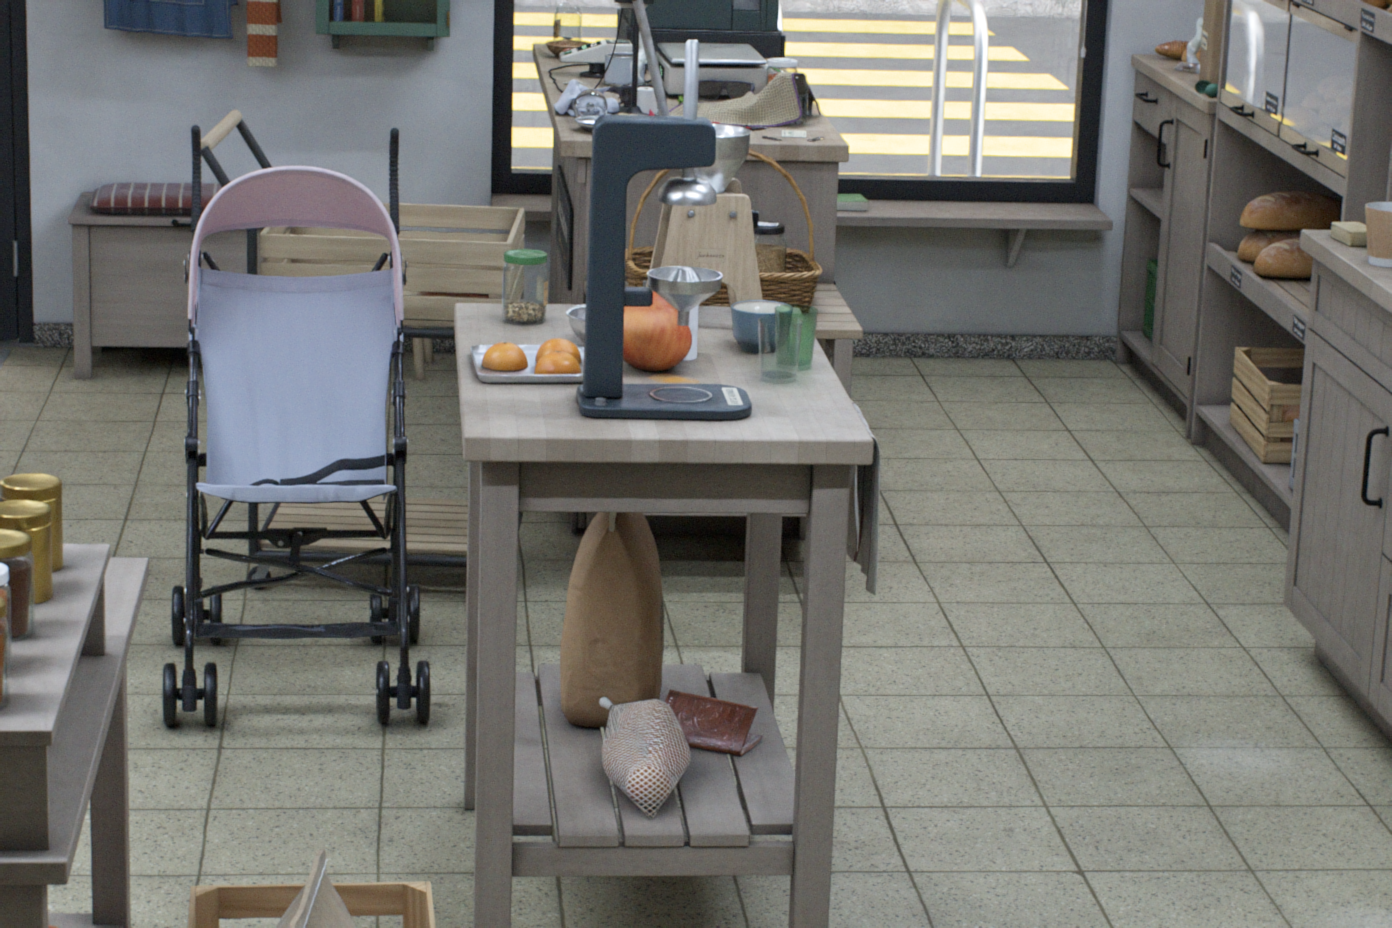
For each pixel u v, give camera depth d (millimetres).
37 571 3684
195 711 5971
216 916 4432
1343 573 6129
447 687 6153
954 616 6705
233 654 6301
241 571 6840
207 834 5379
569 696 5179
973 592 6876
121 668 3941
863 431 4616
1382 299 5785
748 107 7224
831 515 4636
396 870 5254
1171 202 8452
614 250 4618
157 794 5550
